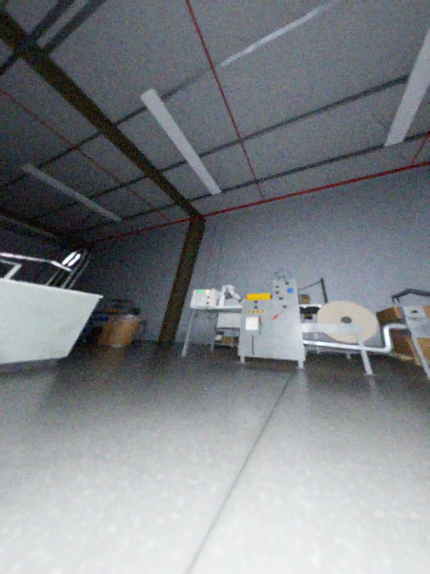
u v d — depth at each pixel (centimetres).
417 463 54.0
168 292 638.2
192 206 715.3
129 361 201.3
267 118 425.6
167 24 297.9
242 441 62.2
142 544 31.8
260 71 348.8
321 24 293.6
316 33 302.6
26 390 104.2
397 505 40.5
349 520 37.0
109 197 701.0
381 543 33.0
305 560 30.3
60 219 856.4
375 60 330.6
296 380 142.5
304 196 666.7
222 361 218.5
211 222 787.7
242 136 466.6
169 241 821.9
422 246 422.7
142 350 301.2
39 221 878.0
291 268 515.0
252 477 47.1
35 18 295.8
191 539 32.8
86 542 31.9
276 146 489.4
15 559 29.3
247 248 621.5
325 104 396.3
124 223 874.1
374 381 146.3
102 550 30.8
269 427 71.8
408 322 176.4
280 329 220.7
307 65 339.2
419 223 456.0
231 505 39.4
